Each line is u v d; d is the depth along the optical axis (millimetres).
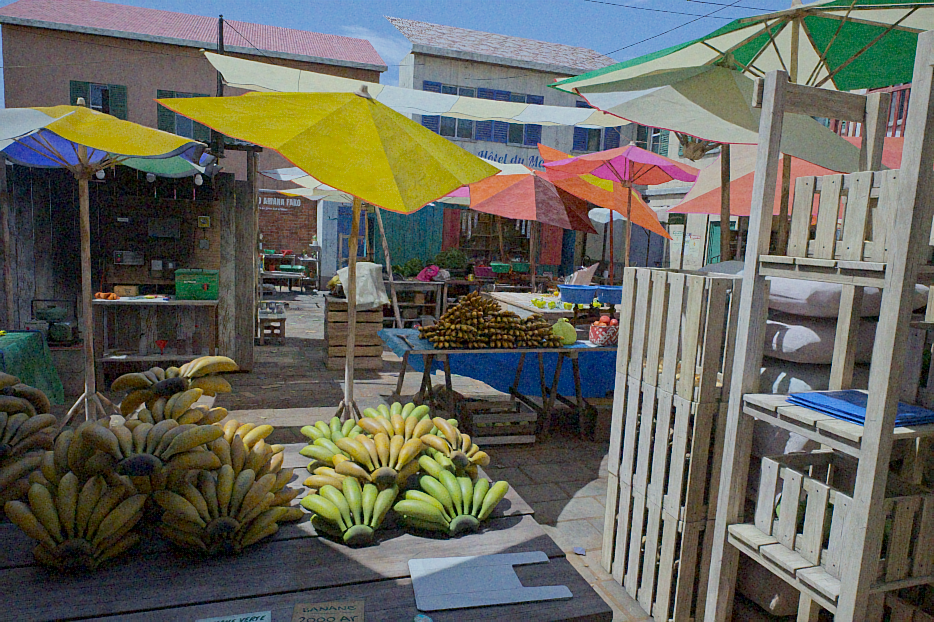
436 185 3539
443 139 4081
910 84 8551
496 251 15628
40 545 1057
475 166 4179
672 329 2392
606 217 11165
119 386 1351
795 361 2324
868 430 1600
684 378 2325
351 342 3910
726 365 2286
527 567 1124
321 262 14236
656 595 2528
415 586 1039
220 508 1105
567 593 1040
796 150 2634
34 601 951
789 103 1988
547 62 15057
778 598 2374
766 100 1933
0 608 929
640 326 2589
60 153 4037
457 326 4118
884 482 1600
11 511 980
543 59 15422
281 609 964
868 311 2323
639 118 2539
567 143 15867
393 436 1335
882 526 1728
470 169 4097
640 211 8627
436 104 4826
